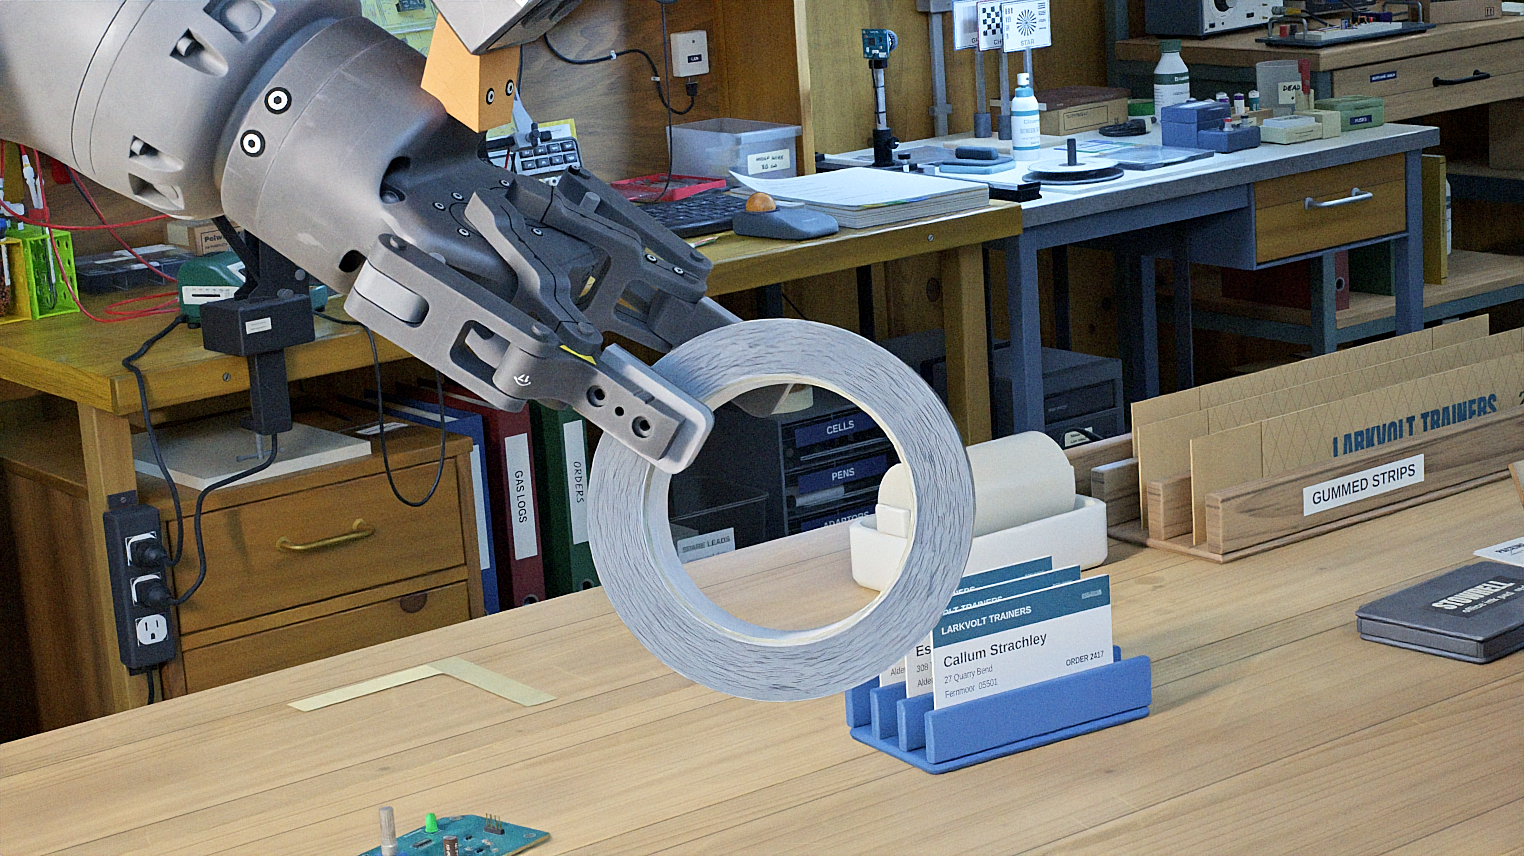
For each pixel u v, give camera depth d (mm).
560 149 3880
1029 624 1359
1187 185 3976
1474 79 4671
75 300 3370
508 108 898
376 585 3360
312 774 1390
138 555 3127
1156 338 4791
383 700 1492
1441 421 1762
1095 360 4067
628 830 1291
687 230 3675
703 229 3689
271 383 3142
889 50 4035
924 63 4689
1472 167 5347
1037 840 1247
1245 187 4082
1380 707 1382
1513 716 1358
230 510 3233
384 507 3350
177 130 879
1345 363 1838
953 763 1334
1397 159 4257
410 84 884
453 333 839
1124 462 1703
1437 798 1263
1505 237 5608
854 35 4596
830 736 1393
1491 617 1454
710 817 1299
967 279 3841
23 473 3425
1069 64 4875
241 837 1314
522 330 834
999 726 1343
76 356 3191
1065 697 1360
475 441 3539
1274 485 1642
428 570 3398
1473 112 5500
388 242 841
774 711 1435
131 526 3136
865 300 4183
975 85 4759
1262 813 1260
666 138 4175
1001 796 1301
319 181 875
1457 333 1899
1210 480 1651
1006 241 3859
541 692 1485
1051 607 1364
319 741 1436
